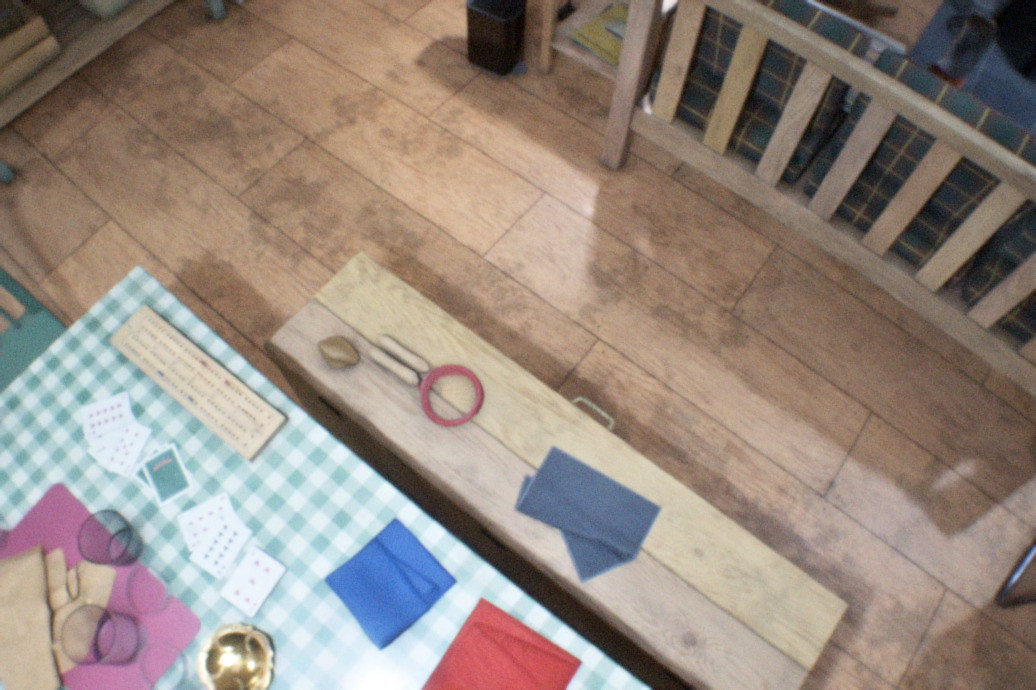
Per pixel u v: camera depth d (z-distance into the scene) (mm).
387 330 1553
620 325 2085
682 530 1382
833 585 1770
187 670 954
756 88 1895
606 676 988
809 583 1339
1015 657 1682
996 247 1742
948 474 1909
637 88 1997
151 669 961
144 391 1154
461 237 2201
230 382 1146
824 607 1319
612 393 1992
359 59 2533
